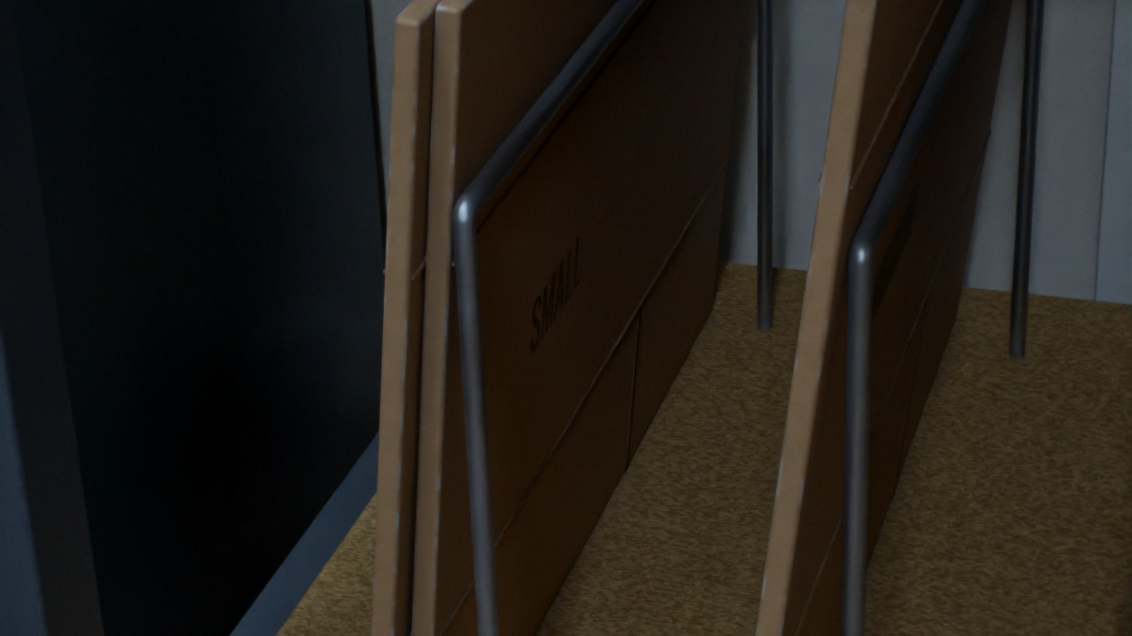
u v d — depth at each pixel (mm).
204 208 1203
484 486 843
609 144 998
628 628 1047
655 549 1100
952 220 1127
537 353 950
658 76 1062
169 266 1172
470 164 811
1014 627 1039
